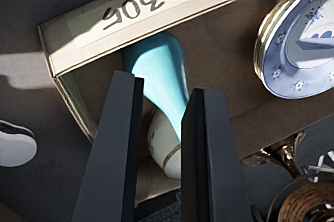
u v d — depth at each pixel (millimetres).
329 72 516
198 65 460
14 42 347
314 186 640
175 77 348
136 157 67
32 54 365
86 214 57
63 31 330
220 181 67
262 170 762
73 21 333
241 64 488
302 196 628
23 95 397
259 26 448
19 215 555
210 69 473
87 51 312
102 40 315
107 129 69
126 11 326
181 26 405
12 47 350
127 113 72
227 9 411
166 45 358
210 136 73
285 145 658
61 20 338
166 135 439
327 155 3024
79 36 321
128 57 363
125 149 67
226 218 62
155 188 532
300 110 559
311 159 824
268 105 571
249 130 555
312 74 510
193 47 435
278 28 402
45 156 484
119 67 415
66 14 341
